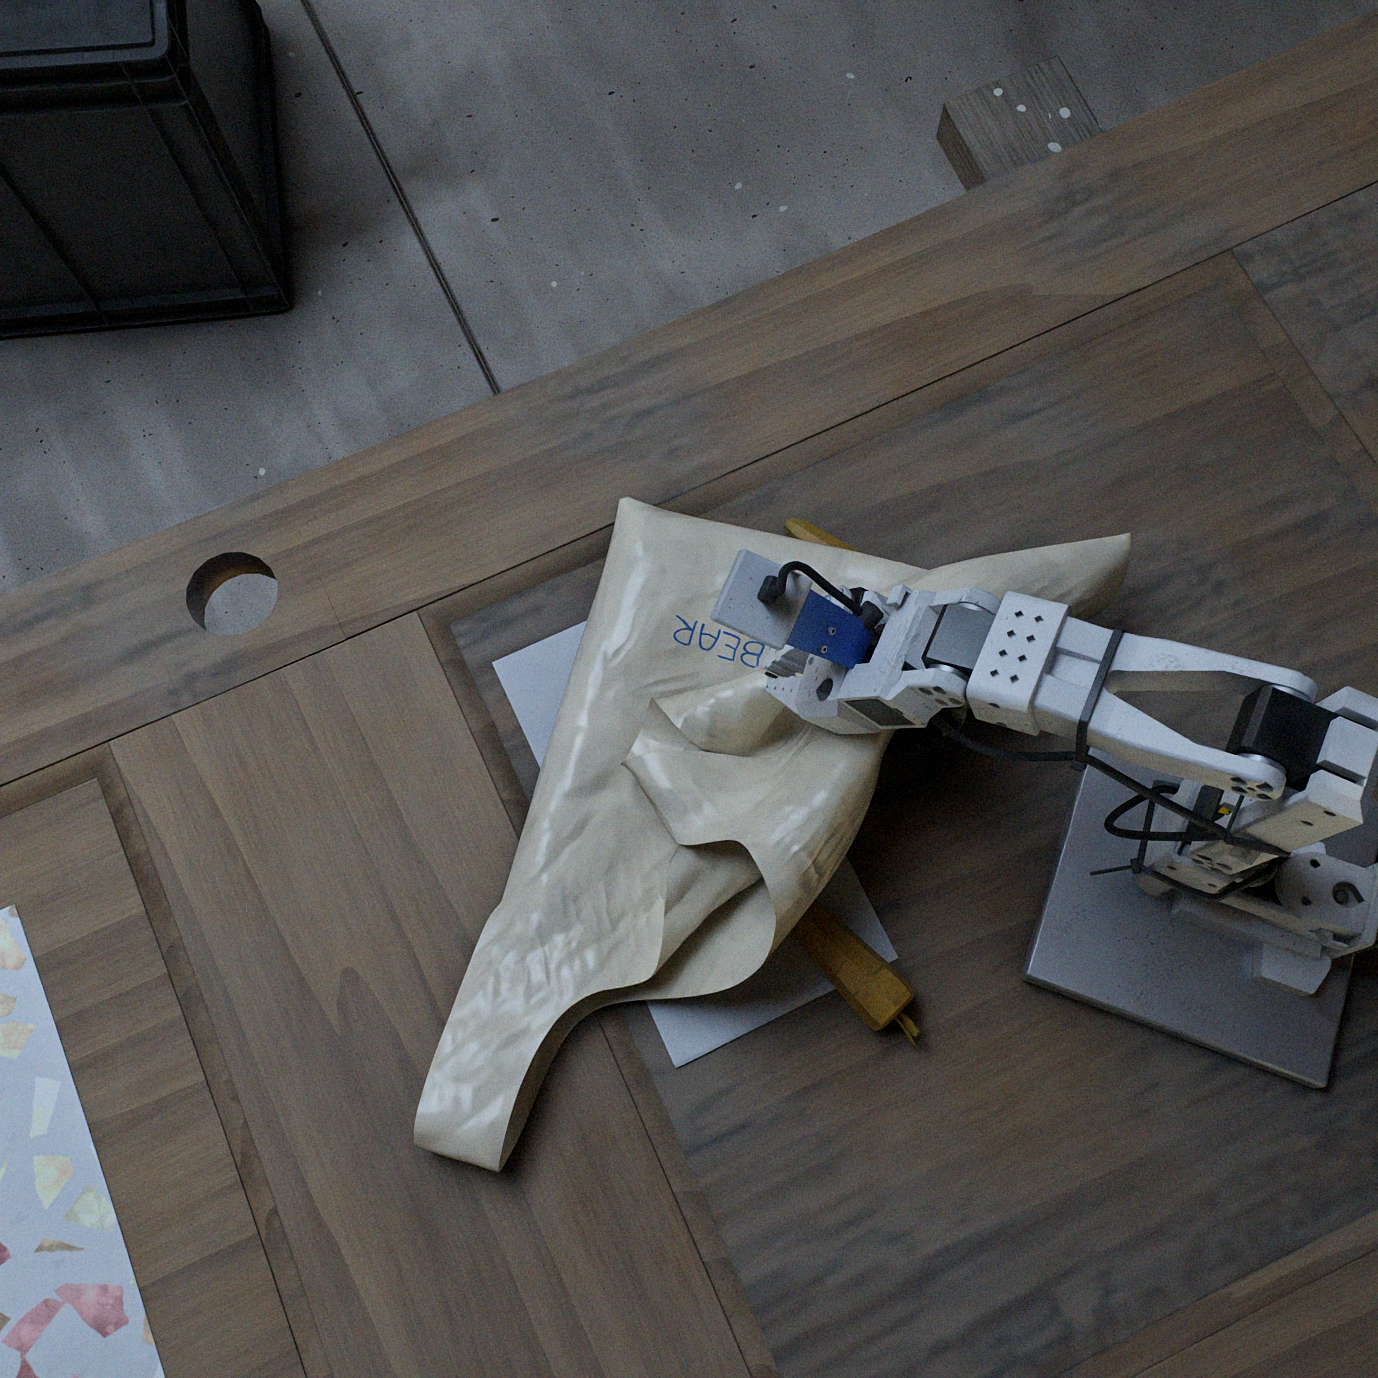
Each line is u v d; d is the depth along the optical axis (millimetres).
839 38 1941
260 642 916
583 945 836
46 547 1728
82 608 922
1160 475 960
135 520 1739
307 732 898
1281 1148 837
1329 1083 847
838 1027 855
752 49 1936
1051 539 947
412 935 861
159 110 1500
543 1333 799
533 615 931
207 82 1608
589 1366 794
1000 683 665
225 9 1753
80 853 886
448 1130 796
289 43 1936
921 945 869
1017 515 952
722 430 959
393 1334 799
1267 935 833
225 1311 812
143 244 1687
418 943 860
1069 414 973
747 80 1923
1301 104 1031
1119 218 1005
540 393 967
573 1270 808
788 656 816
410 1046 843
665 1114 841
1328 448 966
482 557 933
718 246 1851
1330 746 619
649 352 976
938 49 1935
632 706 881
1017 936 871
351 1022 847
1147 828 808
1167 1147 837
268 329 1814
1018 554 850
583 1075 838
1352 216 1004
